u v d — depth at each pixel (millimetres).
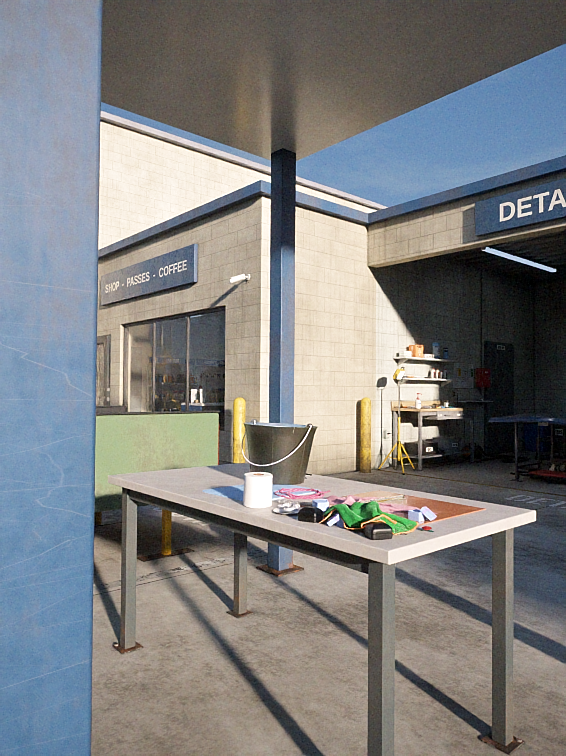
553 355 11645
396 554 1422
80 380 495
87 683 496
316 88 2977
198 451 3980
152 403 9407
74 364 492
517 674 2356
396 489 2290
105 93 3043
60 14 487
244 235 7519
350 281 8315
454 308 10053
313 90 2998
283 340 3692
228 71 2825
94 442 504
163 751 1835
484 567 3797
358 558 1549
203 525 4915
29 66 470
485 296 10730
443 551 4173
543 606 3110
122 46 2625
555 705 2123
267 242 7311
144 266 9444
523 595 3277
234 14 2396
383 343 8782
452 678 2319
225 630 2768
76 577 491
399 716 2045
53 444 479
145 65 2778
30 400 468
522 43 2578
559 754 1835
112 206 12513
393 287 8957
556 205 6414
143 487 2351
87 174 501
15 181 462
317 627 2812
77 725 490
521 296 11634
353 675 2338
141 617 2918
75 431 492
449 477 7805
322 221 7958
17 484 461
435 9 2354
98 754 1817
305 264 7738
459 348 10140
